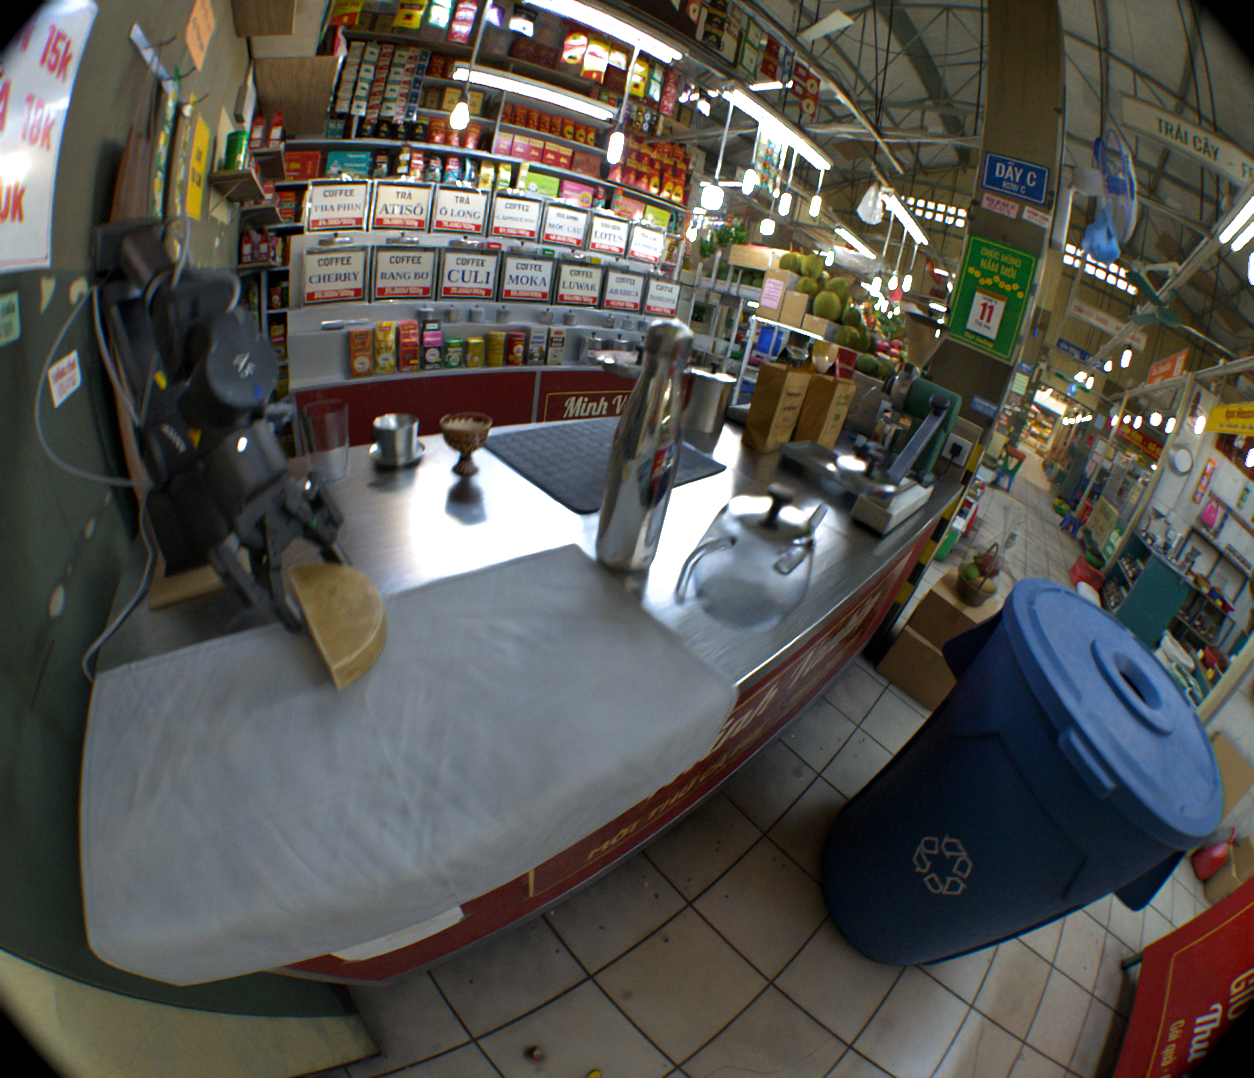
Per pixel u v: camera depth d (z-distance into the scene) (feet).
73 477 0.844
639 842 2.508
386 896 0.570
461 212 5.528
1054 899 1.045
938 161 19.685
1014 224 2.711
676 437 1.300
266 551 0.883
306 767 0.709
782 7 9.503
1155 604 6.002
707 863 2.962
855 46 11.012
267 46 1.744
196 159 1.658
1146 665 1.511
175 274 0.589
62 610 0.678
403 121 6.371
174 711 0.659
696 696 1.118
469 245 5.414
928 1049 1.211
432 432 5.755
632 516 1.395
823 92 15.779
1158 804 0.654
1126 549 8.176
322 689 0.886
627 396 7.711
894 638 5.941
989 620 2.244
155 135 0.857
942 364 3.960
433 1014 1.547
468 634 1.167
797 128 6.395
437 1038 1.394
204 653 0.830
